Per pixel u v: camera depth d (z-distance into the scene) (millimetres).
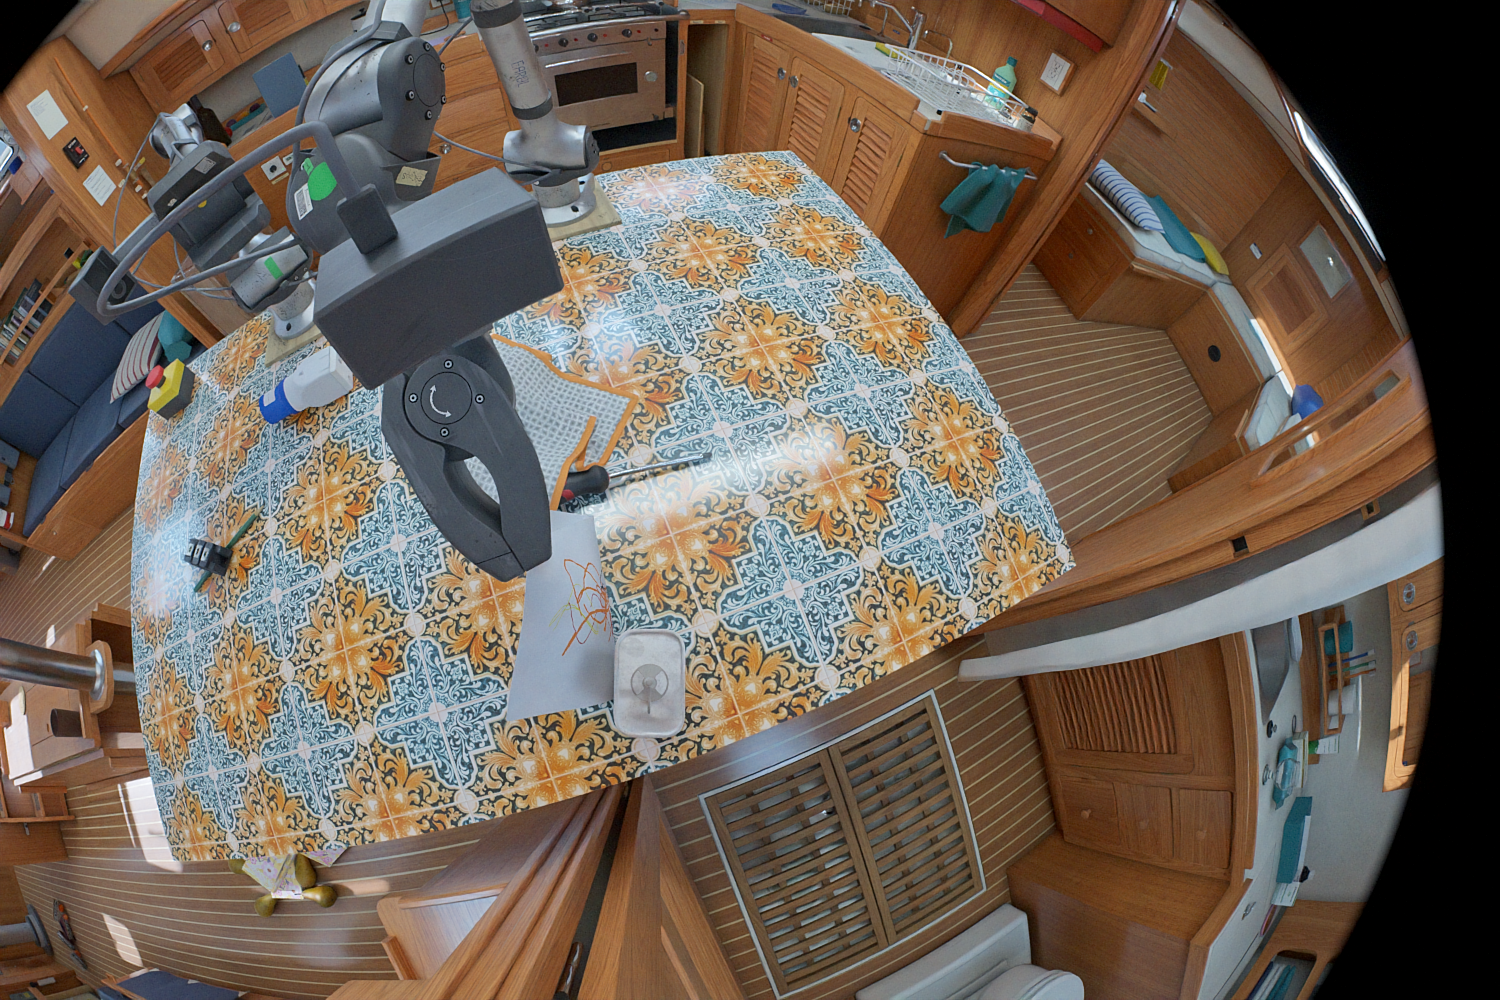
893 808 1156
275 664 431
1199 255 1070
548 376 494
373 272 96
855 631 432
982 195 850
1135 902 549
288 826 386
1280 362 972
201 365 555
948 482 469
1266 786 327
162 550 471
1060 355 1553
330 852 1092
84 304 181
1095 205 1159
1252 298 1015
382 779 403
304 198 166
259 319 568
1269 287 805
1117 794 781
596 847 538
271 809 390
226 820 382
